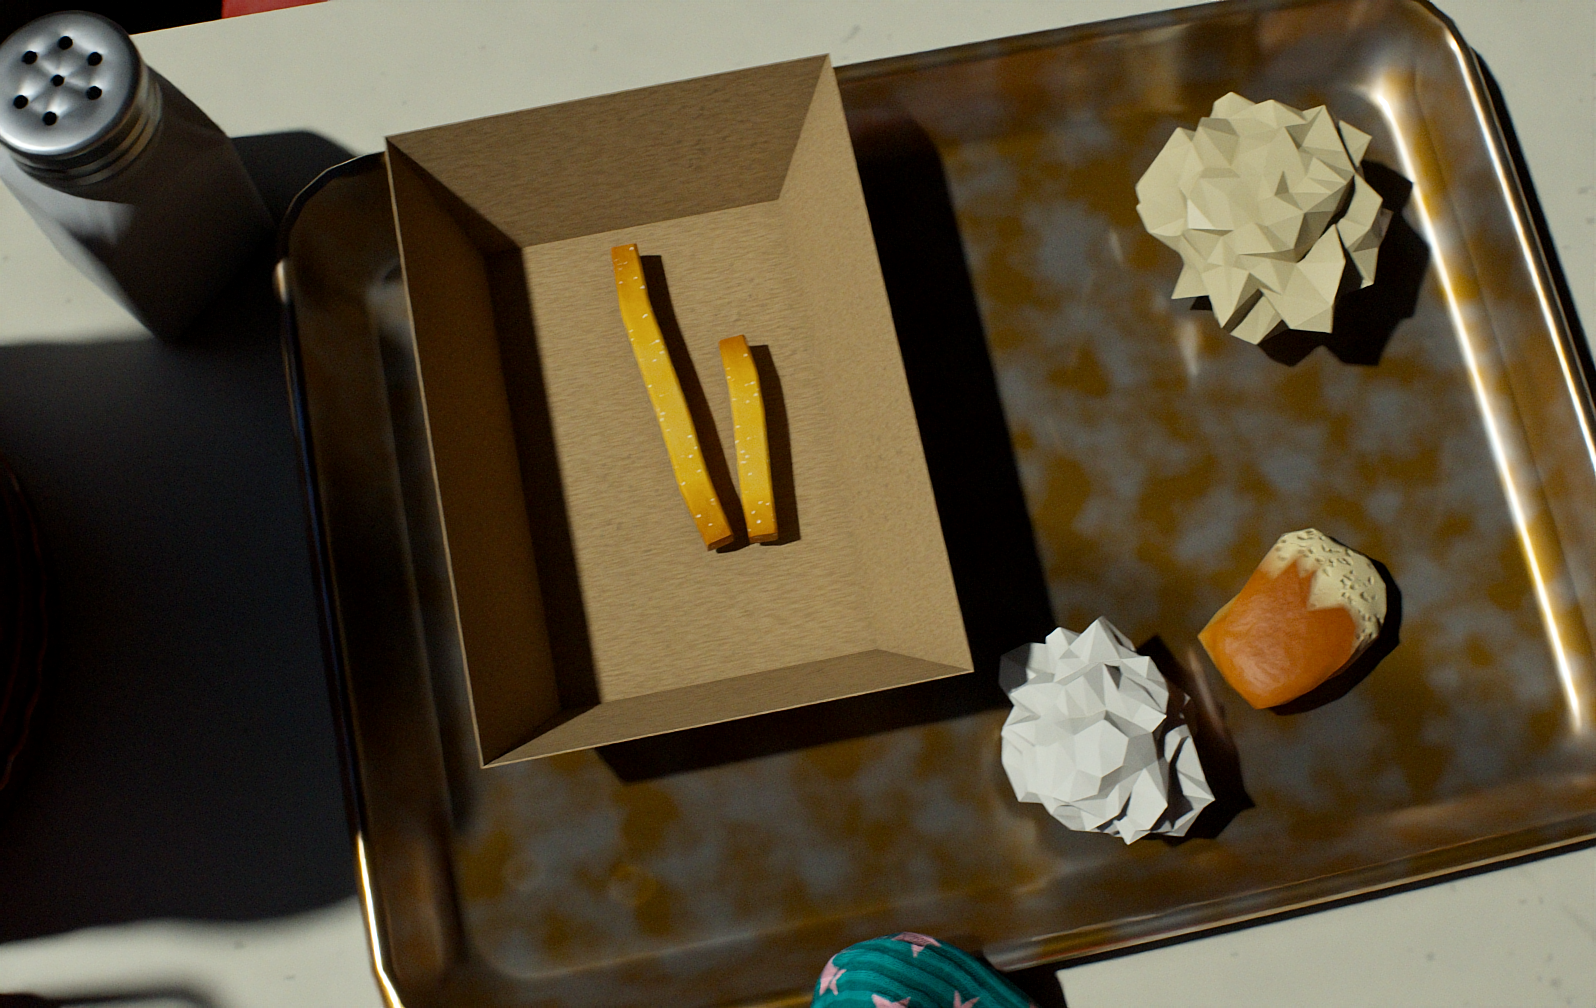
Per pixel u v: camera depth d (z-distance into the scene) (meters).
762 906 0.514
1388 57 0.574
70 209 0.499
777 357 0.555
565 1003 0.500
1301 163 0.529
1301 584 0.518
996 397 0.554
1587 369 0.556
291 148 0.578
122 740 0.528
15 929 0.514
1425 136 0.569
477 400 0.535
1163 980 0.509
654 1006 0.492
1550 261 0.566
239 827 0.521
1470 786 0.521
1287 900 0.490
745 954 0.508
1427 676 0.530
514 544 0.530
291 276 0.540
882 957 0.472
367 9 0.591
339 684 0.507
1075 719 0.495
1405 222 0.568
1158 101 0.577
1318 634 0.513
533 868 0.517
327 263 0.554
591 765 0.525
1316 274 0.525
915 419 0.506
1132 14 0.564
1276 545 0.526
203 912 0.515
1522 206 0.544
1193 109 0.578
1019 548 0.541
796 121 0.550
